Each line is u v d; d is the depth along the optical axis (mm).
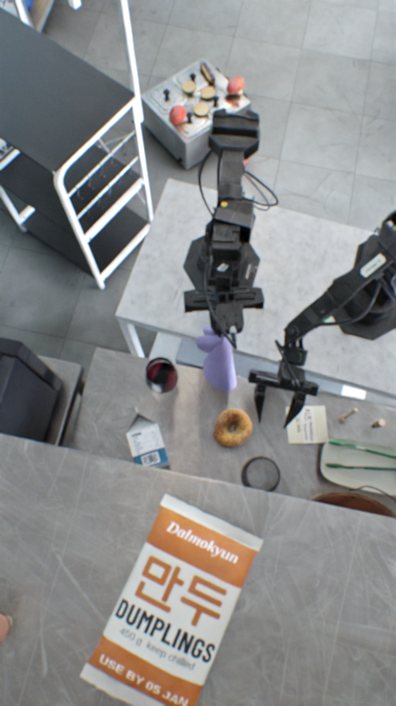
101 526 551
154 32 2741
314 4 2842
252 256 1340
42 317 2186
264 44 2736
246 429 1117
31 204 1903
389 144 2542
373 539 555
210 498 564
